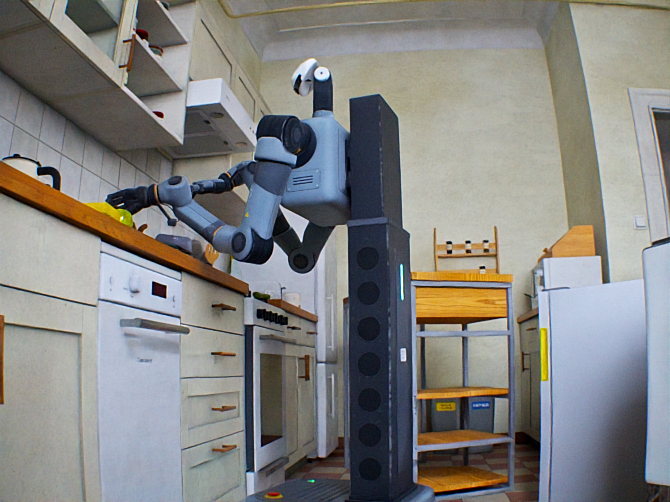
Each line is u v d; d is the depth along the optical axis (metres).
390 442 1.403
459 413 3.750
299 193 1.564
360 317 1.486
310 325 3.474
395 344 1.485
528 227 4.219
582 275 3.252
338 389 4.208
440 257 4.246
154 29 2.251
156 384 1.425
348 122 4.564
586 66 3.420
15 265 0.895
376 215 1.530
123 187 2.438
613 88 3.369
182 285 1.637
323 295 3.661
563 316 2.137
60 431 0.999
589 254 3.299
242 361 2.155
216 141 2.739
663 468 1.165
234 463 2.005
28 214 0.936
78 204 1.077
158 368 1.444
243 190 3.140
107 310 1.208
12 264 0.886
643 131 3.276
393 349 1.466
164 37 2.322
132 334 1.317
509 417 2.531
